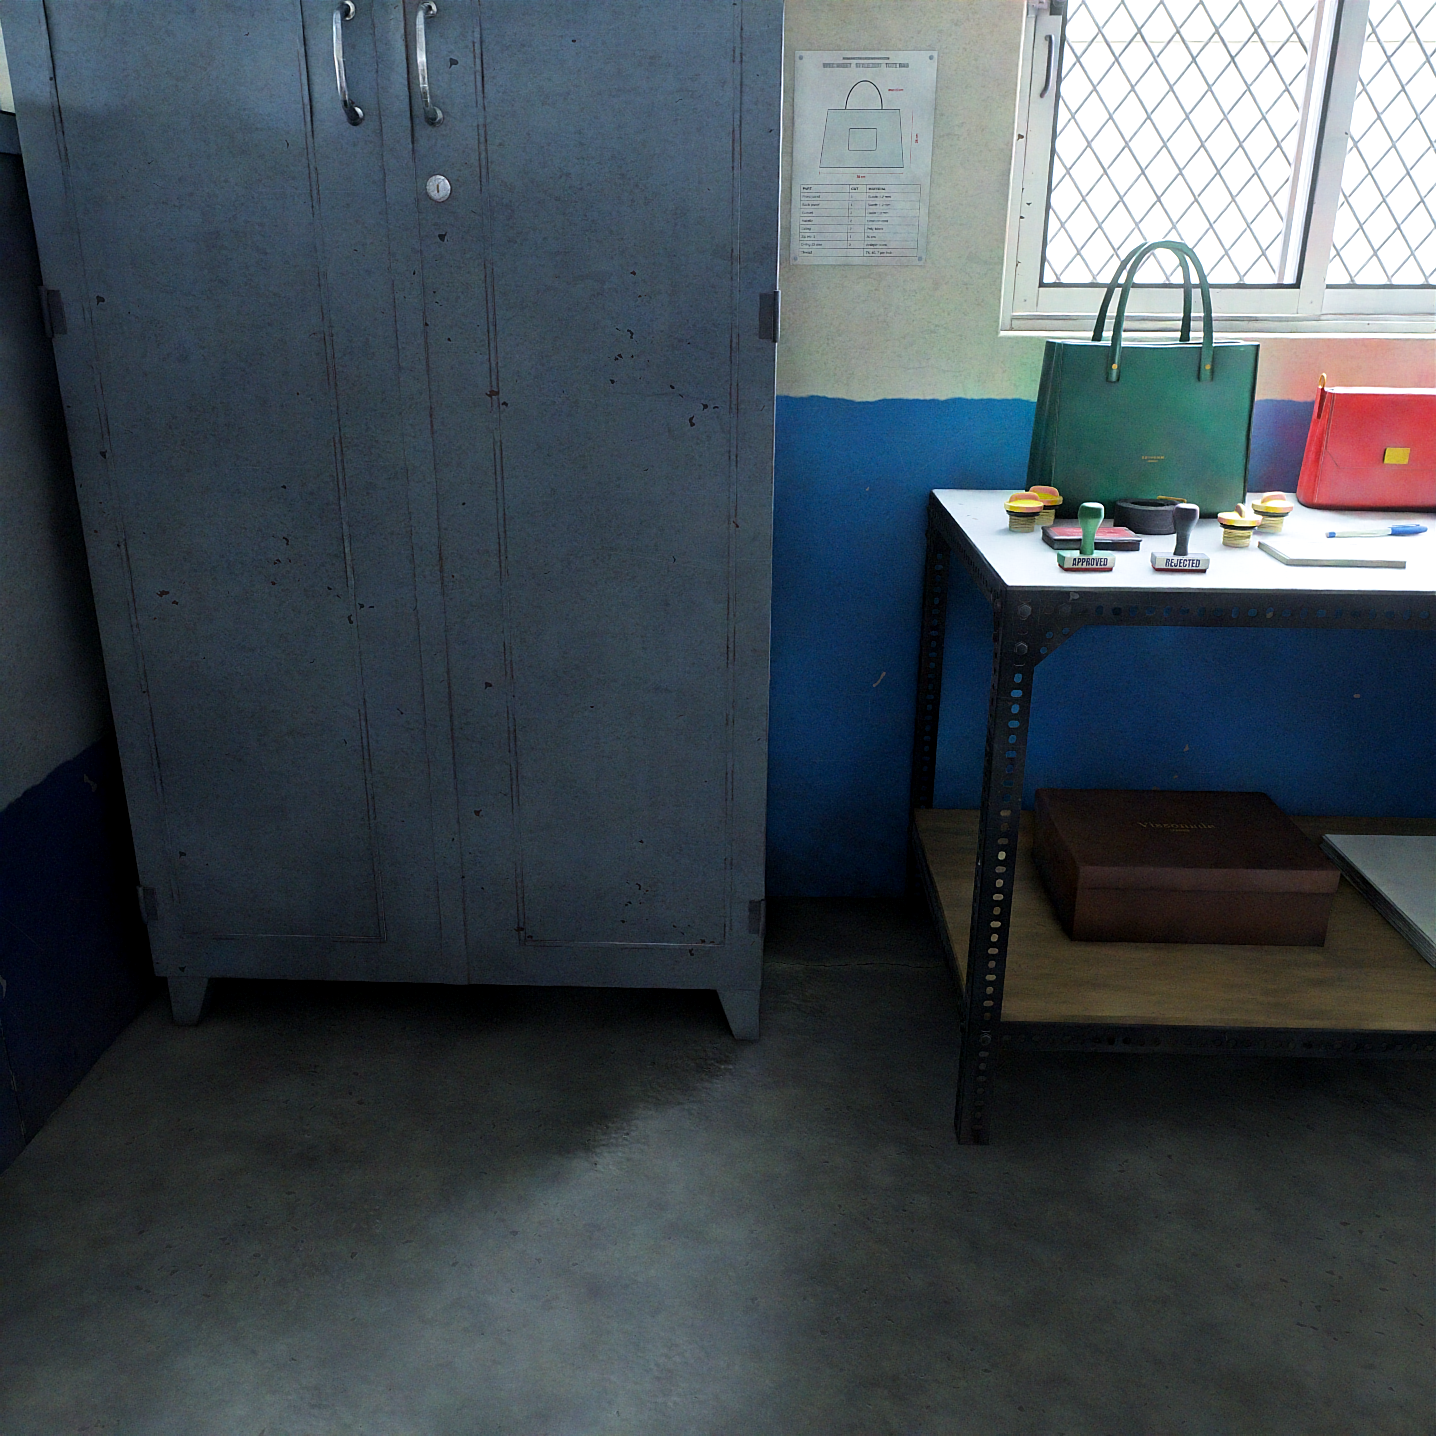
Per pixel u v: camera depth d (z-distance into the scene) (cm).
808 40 185.8
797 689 219.3
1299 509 187.9
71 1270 145.4
